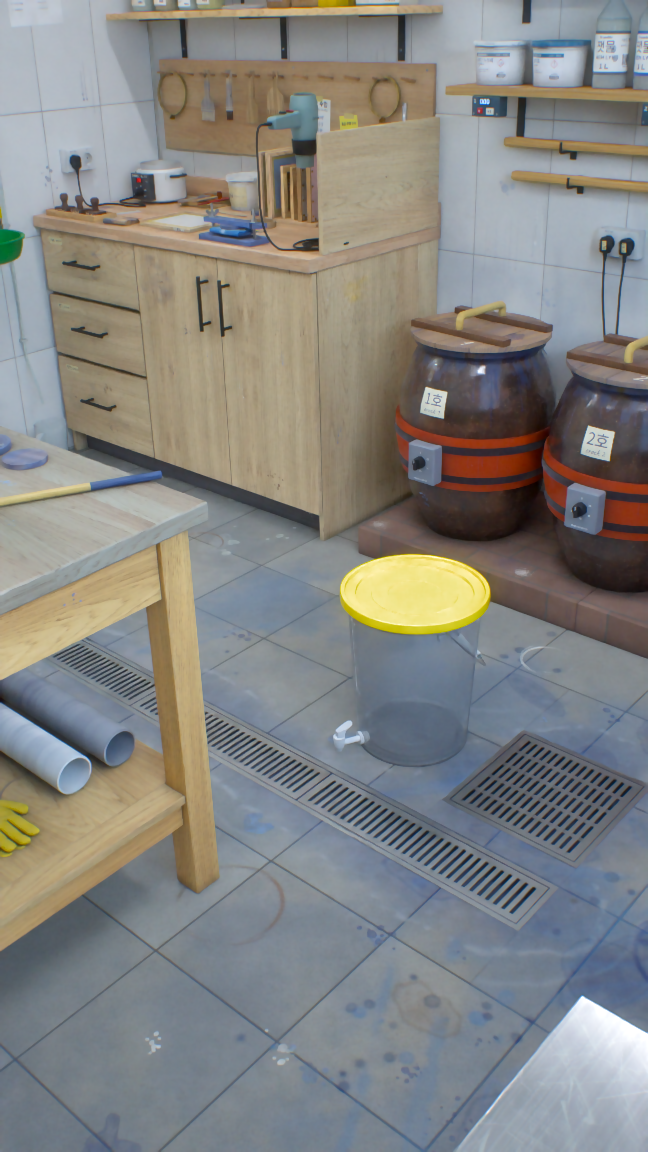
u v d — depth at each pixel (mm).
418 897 2043
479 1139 695
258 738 2498
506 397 2909
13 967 1912
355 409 3326
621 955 1906
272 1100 1667
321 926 1984
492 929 1967
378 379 3370
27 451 1916
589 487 2700
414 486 3168
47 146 3711
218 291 3212
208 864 2057
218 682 2708
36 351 3925
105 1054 1747
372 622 2211
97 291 3669
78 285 3727
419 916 2000
